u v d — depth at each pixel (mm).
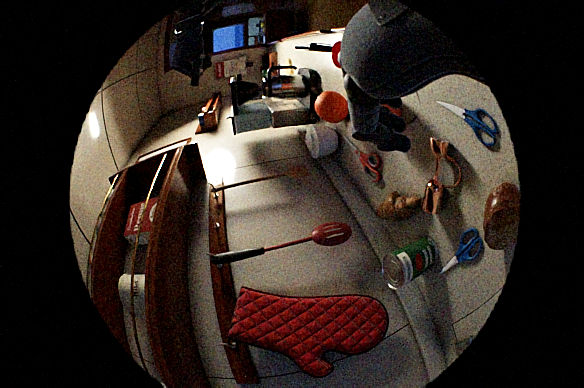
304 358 242
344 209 563
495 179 136
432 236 314
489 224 117
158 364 119
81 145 281
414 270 282
